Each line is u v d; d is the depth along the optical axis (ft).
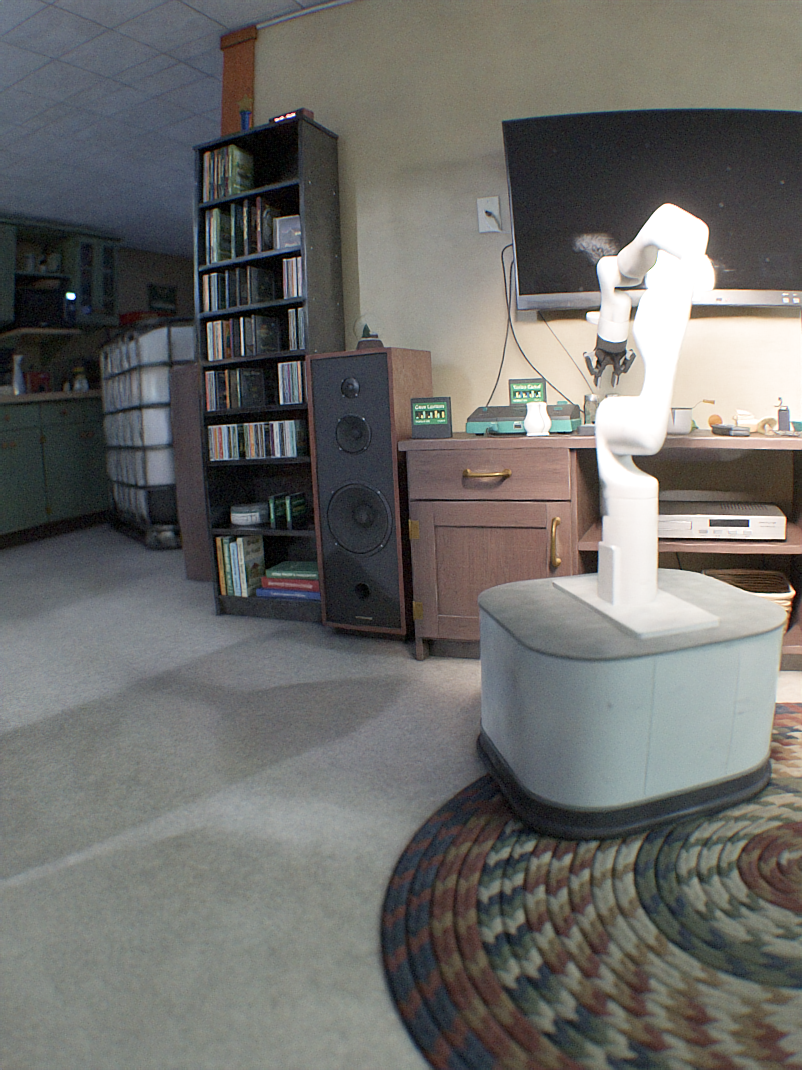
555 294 6.415
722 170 5.590
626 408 3.646
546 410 6.048
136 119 9.864
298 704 5.370
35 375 14.463
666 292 3.786
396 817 3.728
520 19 6.320
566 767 3.307
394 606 6.675
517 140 6.249
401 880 3.118
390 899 2.973
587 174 6.078
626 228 6.051
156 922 2.762
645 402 3.597
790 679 5.022
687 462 6.623
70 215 14.430
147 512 12.231
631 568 3.758
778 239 5.528
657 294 3.801
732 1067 1.683
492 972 2.437
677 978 2.224
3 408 12.597
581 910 2.766
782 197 5.424
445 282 7.206
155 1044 1.995
